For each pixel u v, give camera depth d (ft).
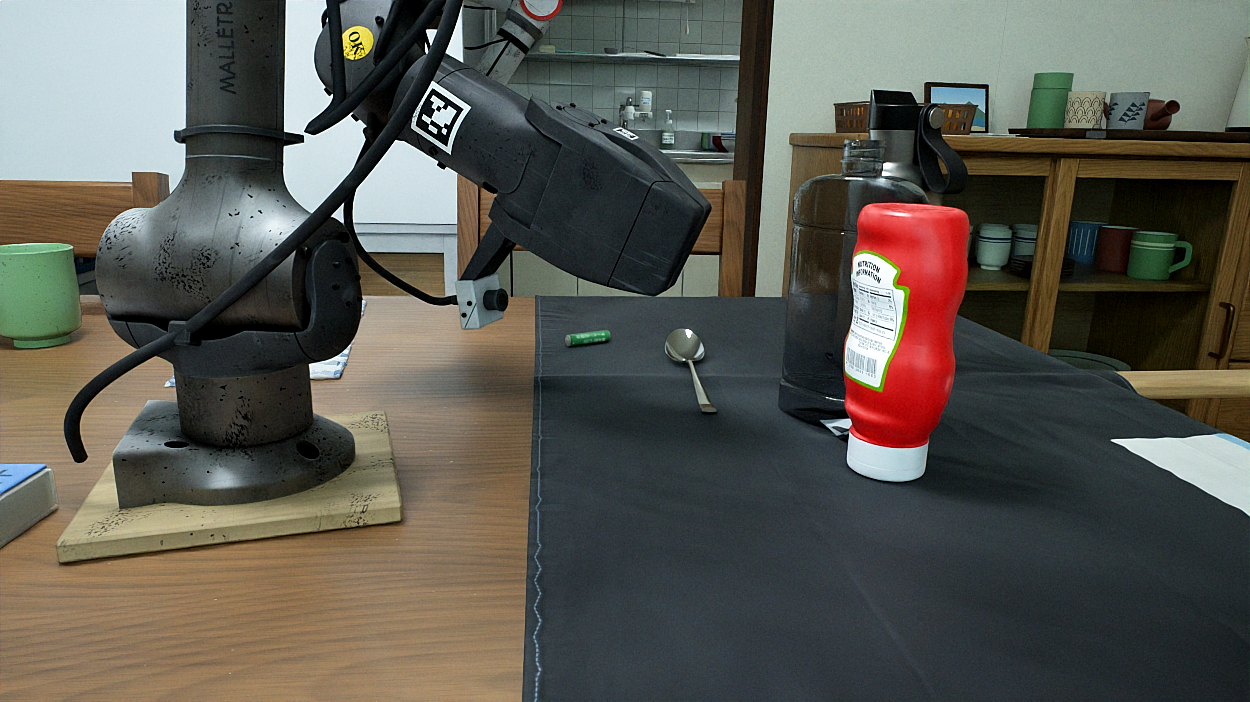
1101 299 6.435
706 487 1.509
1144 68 6.130
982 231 5.713
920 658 1.024
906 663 1.013
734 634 1.066
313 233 1.315
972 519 1.408
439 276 16.909
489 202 3.671
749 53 7.075
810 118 5.979
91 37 4.801
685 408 1.942
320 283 1.308
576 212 1.631
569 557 1.249
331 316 1.328
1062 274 5.265
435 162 5.188
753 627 1.082
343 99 1.385
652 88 12.698
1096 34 6.029
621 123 12.562
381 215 5.236
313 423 1.481
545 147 1.633
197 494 1.310
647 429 1.798
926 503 1.465
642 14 12.407
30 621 1.061
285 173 5.109
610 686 0.960
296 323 1.294
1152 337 5.900
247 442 1.369
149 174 3.200
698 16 12.494
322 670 0.979
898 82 5.975
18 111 4.860
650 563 1.237
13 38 4.760
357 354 2.342
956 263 1.393
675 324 2.789
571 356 2.367
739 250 3.693
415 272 17.307
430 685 0.958
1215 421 5.439
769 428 1.822
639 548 1.281
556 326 2.727
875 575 1.218
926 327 1.427
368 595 1.139
